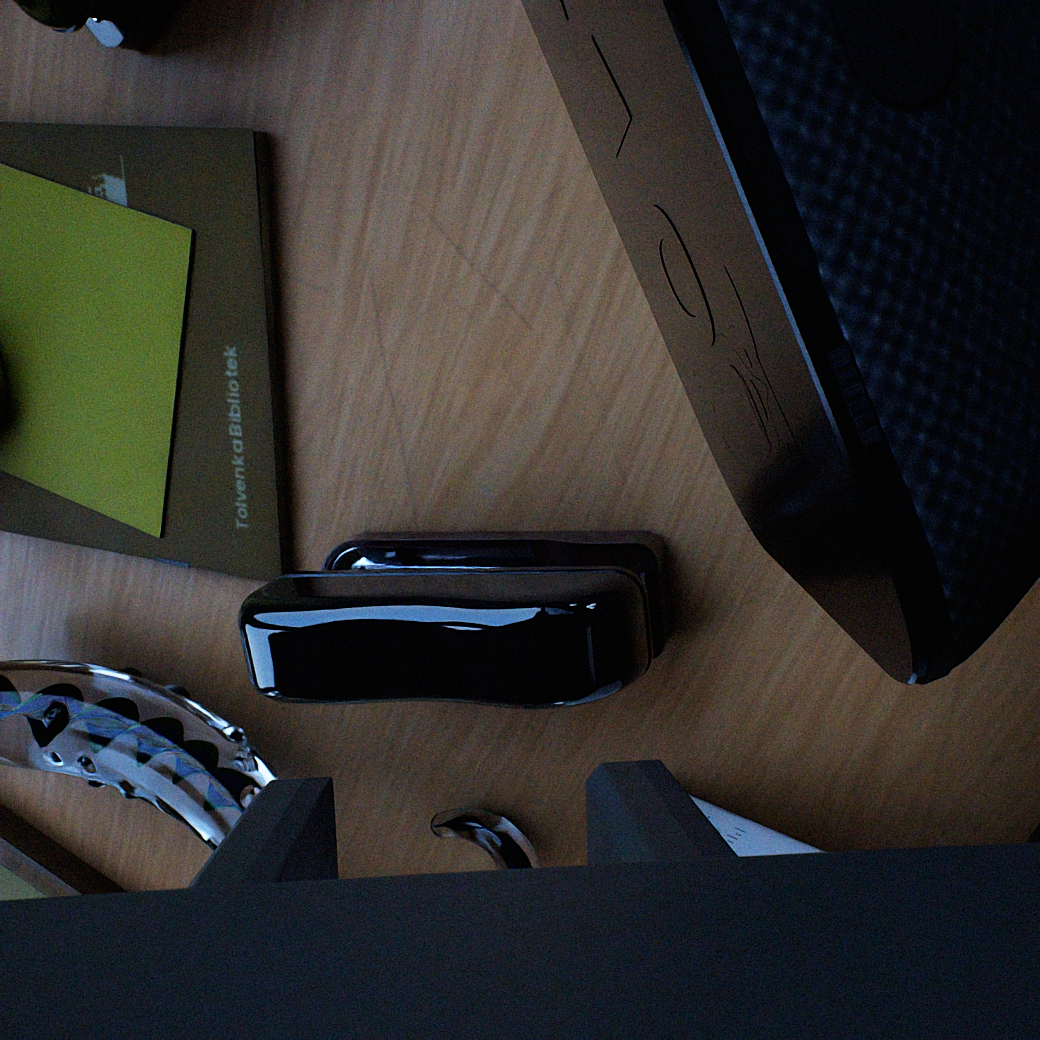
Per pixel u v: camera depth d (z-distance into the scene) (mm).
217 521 281
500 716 274
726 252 79
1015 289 71
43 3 214
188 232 253
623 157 111
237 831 97
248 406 265
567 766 271
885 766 238
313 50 233
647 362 227
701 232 86
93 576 313
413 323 246
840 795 244
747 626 239
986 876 53
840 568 90
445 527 261
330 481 269
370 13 225
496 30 216
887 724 234
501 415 245
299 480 273
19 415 294
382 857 306
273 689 233
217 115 247
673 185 89
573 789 272
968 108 70
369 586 231
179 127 245
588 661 211
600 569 221
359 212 241
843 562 87
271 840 94
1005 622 217
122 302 268
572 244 225
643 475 236
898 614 75
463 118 225
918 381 69
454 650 217
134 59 250
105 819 348
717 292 90
